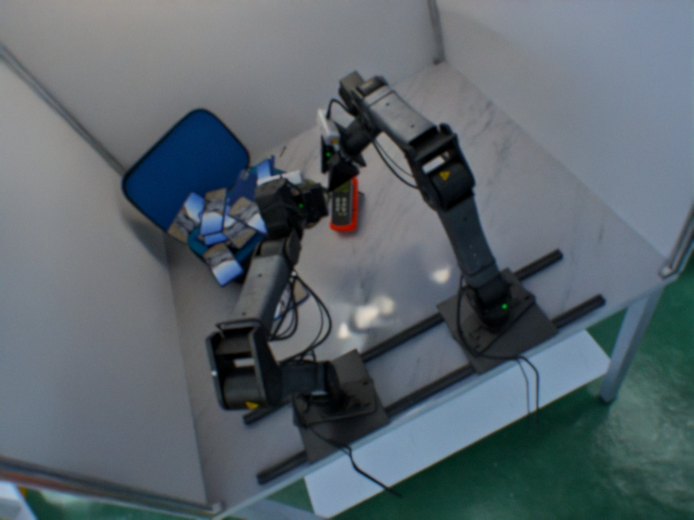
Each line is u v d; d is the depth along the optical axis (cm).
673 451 155.5
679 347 172.0
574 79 99.6
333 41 144.4
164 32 125.5
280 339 76.8
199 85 138.9
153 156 132.1
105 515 204.8
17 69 117.8
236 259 127.0
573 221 112.7
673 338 174.2
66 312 90.2
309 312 121.7
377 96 86.2
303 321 120.7
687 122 77.0
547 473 163.0
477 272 88.7
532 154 127.7
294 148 160.7
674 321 177.3
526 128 131.2
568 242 110.1
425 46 157.3
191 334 129.7
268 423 108.2
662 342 174.6
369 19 143.6
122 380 96.1
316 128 163.0
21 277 83.4
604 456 160.6
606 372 152.7
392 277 119.8
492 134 136.2
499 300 96.2
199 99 141.9
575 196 116.3
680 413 160.7
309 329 118.8
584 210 113.4
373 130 97.8
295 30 137.8
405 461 157.4
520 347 97.5
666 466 153.9
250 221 128.3
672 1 68.4
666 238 97.3
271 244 84.0
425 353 105.9
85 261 105.2
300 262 131.9
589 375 154.6
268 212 86.3
